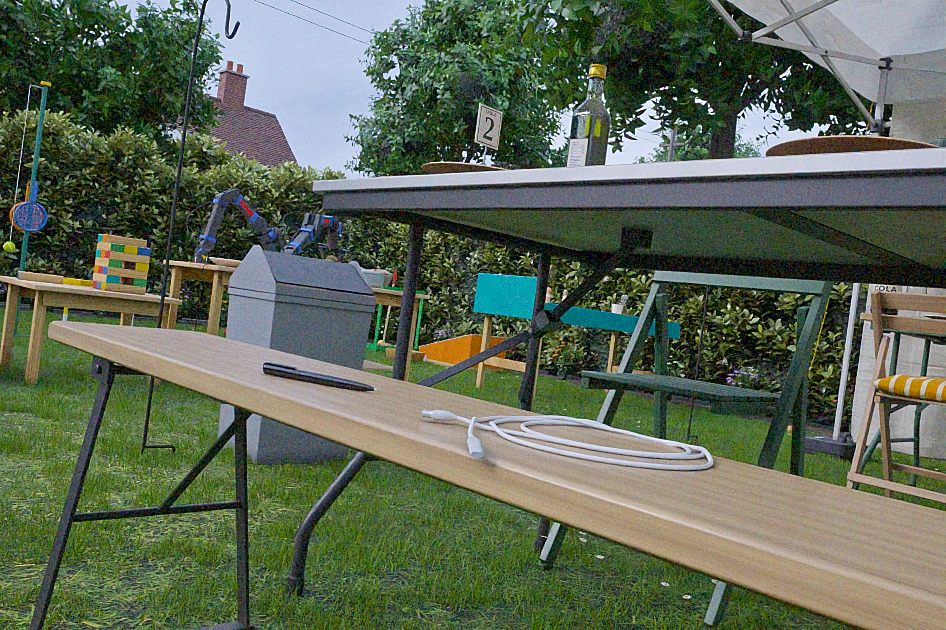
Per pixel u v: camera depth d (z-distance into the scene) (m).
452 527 1.974
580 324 5.644
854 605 0.371
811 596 0.385
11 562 1.410
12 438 2.198
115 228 8.542
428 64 20.309
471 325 9.275
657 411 2.034
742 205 0.832
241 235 9.471
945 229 0.975
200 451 2.507
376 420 0.640
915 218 0.931
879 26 4.221
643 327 1.970
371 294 2.640
